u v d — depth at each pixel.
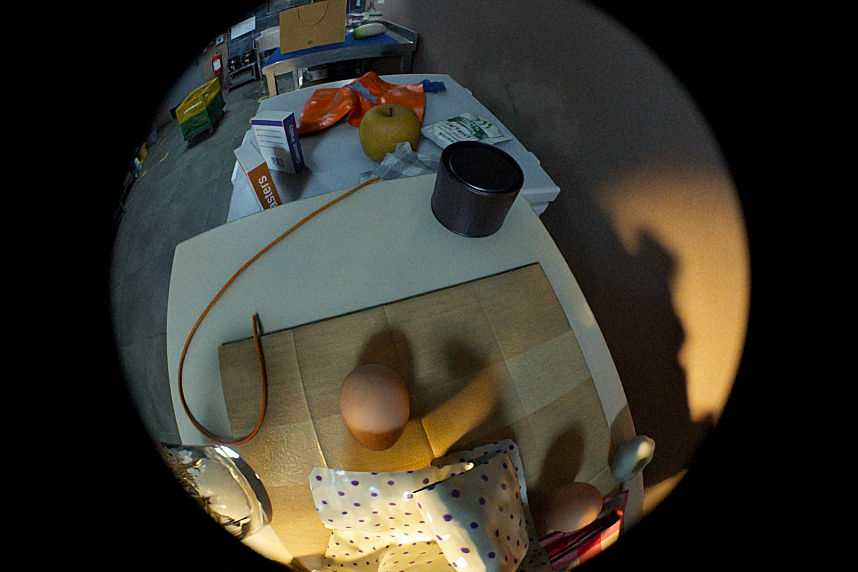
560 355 0.196
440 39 0.696
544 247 0.252
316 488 0.092
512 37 0.415
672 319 0.298
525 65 0.435
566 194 0.491
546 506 0.115
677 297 0.284
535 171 0.440
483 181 0.203
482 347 0.192
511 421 0.168
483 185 0.200
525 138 0.549
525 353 0.194
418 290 0.213
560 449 0.159
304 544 0.097
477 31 0.508
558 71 0.364
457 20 0.552
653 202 0.297
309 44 0.757
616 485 0.138
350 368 0.173
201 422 0.130
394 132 0.333
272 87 0.780
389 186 0.262
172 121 2.069
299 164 0.359
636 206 0.334
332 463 0.139
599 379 0.193
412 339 0.189
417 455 0.151
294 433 0.145
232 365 0.157
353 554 0.099
